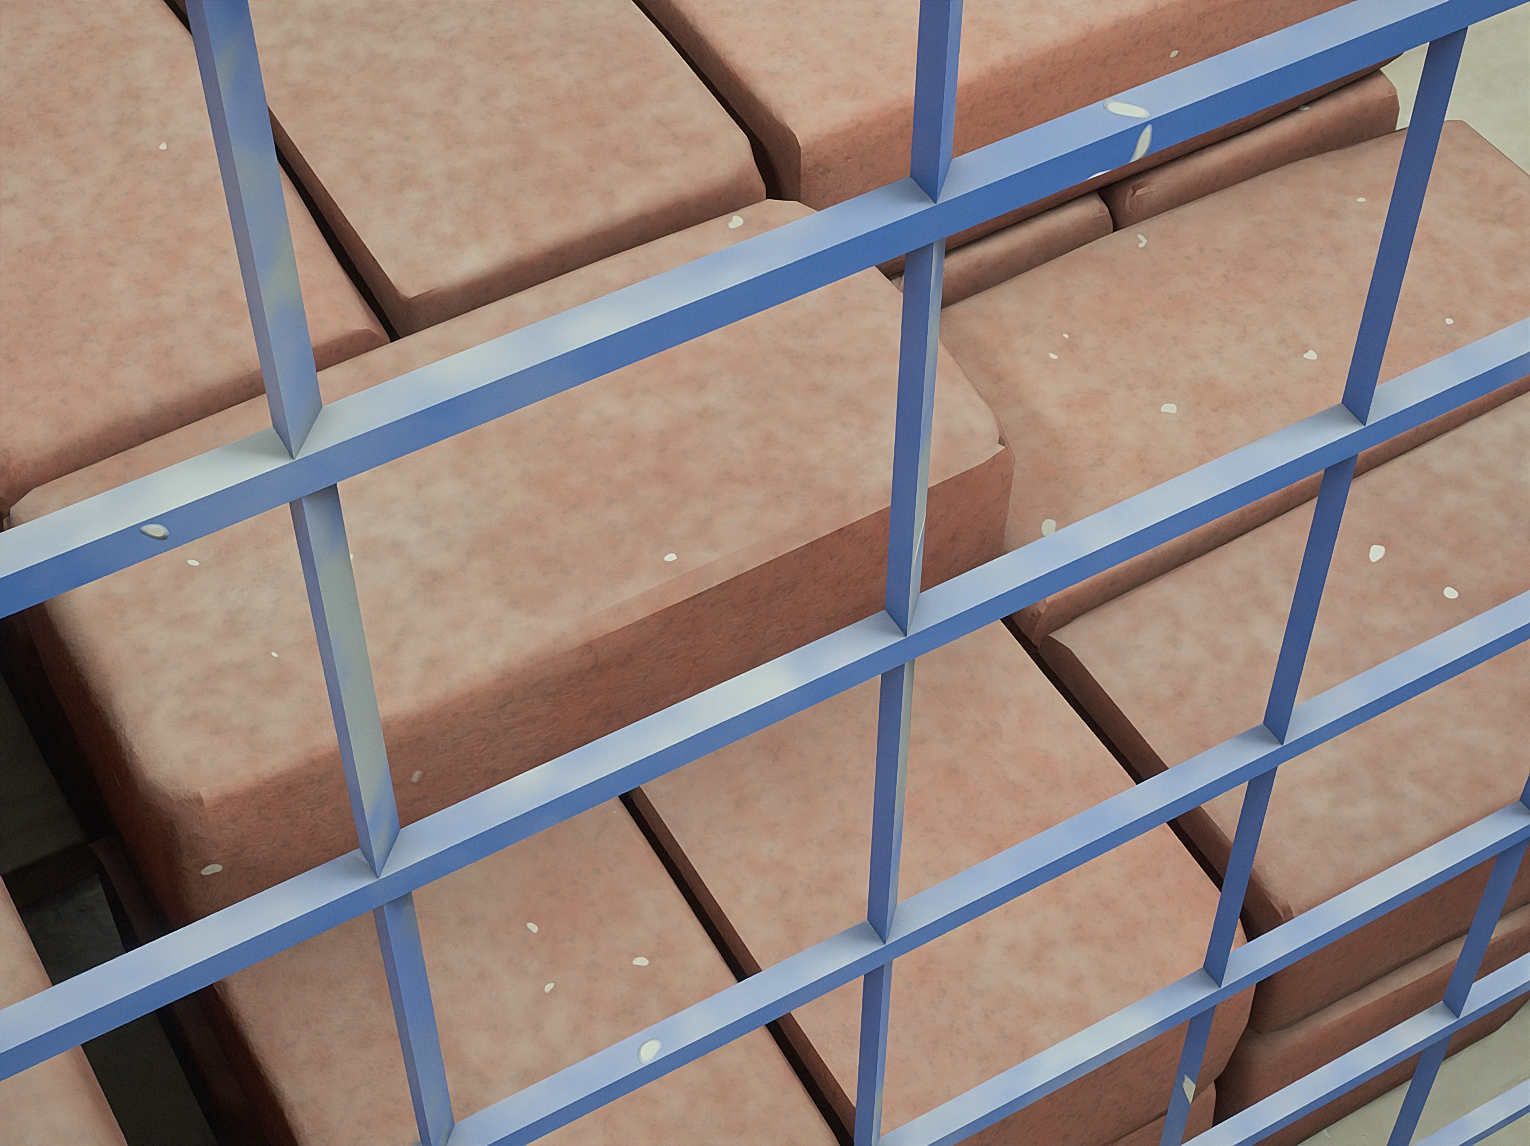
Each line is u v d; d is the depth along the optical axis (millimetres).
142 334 621
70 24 695
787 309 627
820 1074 574
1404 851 609
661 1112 563
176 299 629
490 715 567
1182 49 721
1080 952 589
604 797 221
